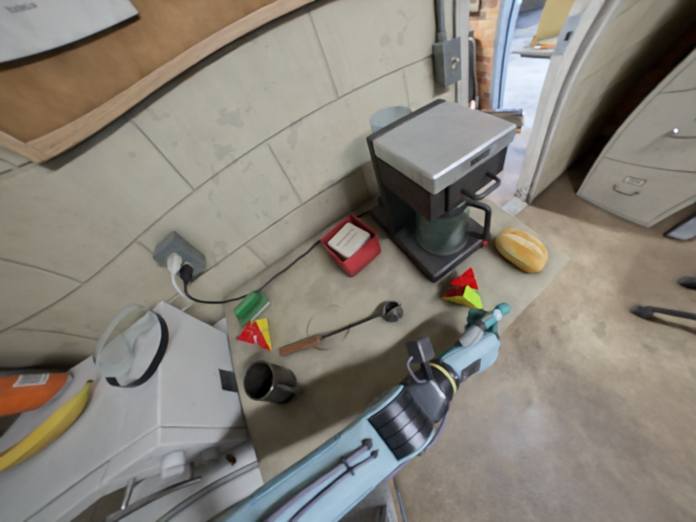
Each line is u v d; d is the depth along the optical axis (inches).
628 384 32.19
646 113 37.14
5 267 14.56
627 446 29.02
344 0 14.52
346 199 27.97
